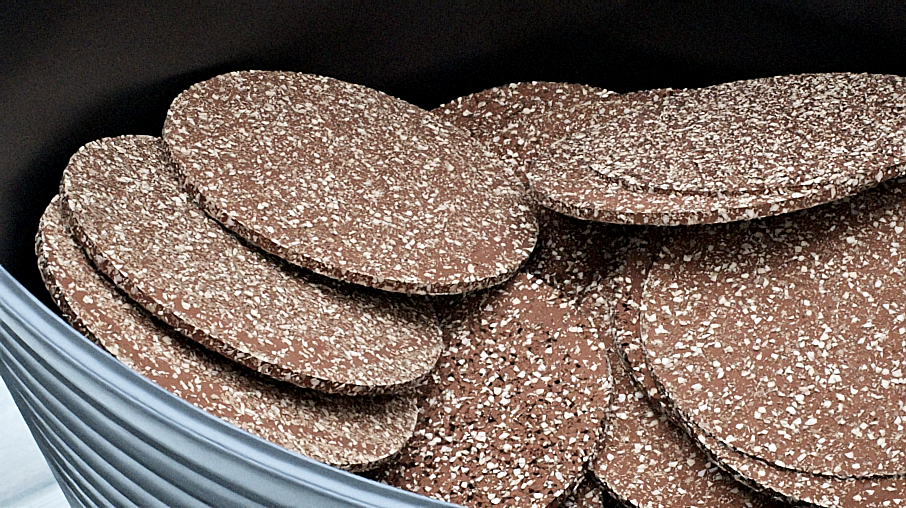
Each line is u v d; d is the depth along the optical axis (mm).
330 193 571
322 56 636
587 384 543
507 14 655
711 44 661
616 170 574
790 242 556
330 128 600
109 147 557
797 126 588
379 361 531
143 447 377
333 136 597
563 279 589
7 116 517
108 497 421
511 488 527
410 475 538
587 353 550
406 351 542
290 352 513
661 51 666
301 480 347
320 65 638
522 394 546
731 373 530
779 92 620
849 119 587
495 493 527
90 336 492
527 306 567
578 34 663
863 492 503
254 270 539
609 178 571
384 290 565
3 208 508
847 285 544
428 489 533
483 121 652
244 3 605
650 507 522
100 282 510
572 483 525
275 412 507
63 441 415
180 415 355
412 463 540
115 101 574
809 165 556
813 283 546
